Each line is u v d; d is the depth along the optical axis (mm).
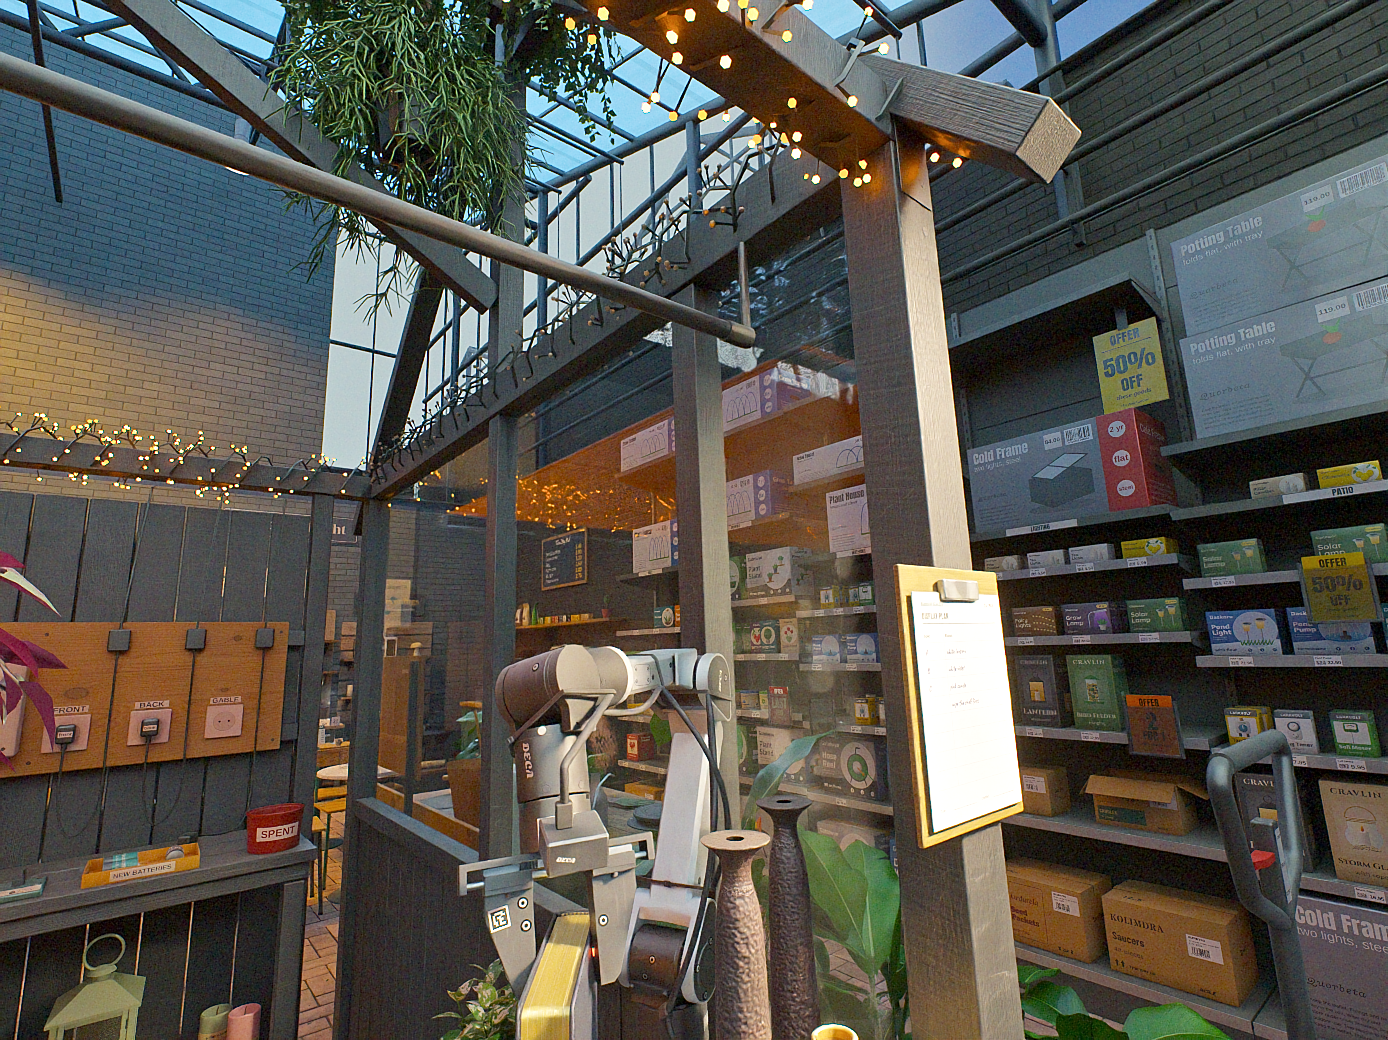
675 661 741
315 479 2125
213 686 1862
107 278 6805
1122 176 3339
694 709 799
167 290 7109
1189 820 2594
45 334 6434
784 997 609
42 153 6645
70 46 5774
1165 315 2985
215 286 7394
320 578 2097
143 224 7072
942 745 563
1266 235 2425
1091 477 2807
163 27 1196
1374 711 2391
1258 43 2960
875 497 680
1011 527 3051
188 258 7277
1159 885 2737
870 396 696
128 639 1748
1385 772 2070
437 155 1342
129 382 6778
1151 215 3132
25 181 6528
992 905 590
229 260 7521
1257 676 2646
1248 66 2805
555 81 1561
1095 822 2757
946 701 577
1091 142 3251
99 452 1804
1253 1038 2211
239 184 7714
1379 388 2165
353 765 2063
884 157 711
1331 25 2626
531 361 1355
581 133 7110
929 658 572
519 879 502
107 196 6917
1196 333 2564
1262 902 917
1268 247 2417
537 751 540
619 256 1067
